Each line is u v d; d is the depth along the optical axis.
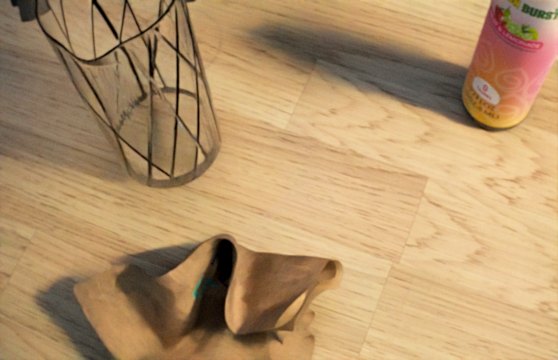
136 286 0.404
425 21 0.532
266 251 0.453
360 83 0.508
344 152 0.483
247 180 0.477
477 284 0.434
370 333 0.424
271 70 0.517
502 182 0.466
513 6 0.365
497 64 0.415
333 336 0.425
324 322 0.429
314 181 0.474
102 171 0.486
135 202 0.474
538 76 0.416
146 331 0.415
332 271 0.421
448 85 0.504
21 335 0.434
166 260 0.453
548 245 0.443
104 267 0.453
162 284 0.367
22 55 0.540
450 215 0.457
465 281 0.436
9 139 0.504
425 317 0.427
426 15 0.534
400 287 0.437
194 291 0.387
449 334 0.421
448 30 0.527
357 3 0.543
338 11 0.540
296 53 0.523
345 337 0.424
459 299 0.431
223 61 0.524
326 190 0.470
